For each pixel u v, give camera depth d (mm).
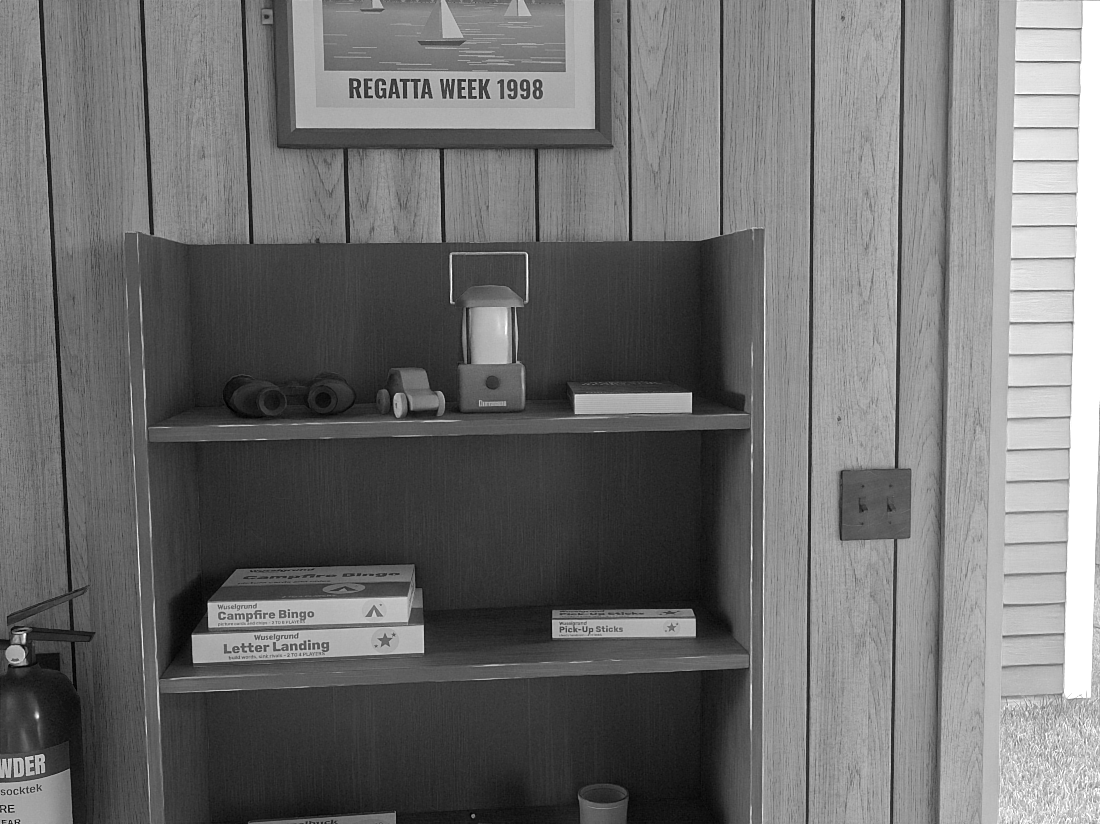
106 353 1749
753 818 1580
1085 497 4316
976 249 1849
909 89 1833
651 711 1858
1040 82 4171
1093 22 4160
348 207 1766
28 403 1744
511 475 1802
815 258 1842
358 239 1771
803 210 1833
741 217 1824
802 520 1877
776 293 1840
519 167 1784
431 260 1762
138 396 1452
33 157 1714
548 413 1570
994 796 1956
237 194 1747
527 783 1848
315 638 1549
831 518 1882
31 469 1753
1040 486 4310
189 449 1704
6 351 1734
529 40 1757
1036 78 4169
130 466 1767
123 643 1790
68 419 1752
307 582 1633
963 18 1814
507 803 1848
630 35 1784
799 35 1808
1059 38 4167
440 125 1755
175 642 1588
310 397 1541
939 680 1917
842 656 1905
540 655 1566
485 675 1529
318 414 1598
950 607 1898
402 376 1545
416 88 1747
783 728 1905
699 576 1846
